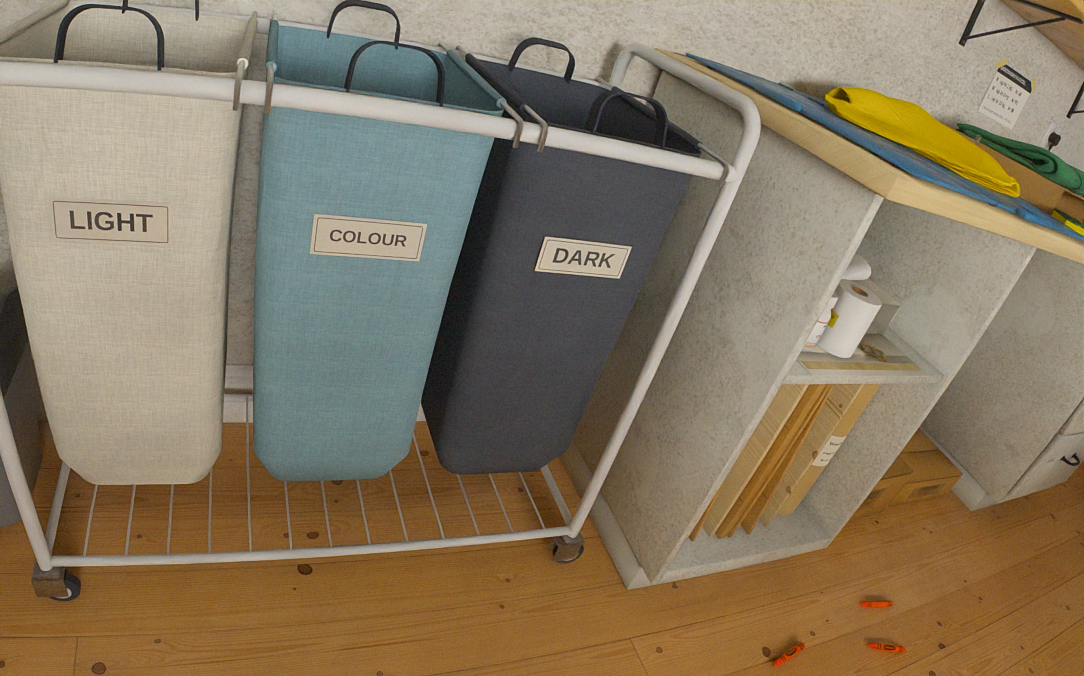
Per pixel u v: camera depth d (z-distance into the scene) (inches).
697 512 40.18
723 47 45.44
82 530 37.70
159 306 27.09
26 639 30.60
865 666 46.92
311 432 34.72
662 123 30.31
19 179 21.35
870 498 60.95
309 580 40.79
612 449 41.58
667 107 43.60
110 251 24.63
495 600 43.90
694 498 40.41
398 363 33.87
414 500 49.36
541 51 41.40
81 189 22.61
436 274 31.25
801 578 53.65
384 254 29.41
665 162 29.59
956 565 60.69
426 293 31.75
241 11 33.54
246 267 43.48
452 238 30.33
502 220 31.26
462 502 50.64
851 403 43.58
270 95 21.66
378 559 43.89
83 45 28.70
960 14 50.12
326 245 28.11
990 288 39.30
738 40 45.44
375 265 29.73
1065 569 65.26
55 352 26.38
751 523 48.73
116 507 40.09
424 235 29.53
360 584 41.78
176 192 24.23
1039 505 75.99
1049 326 61.60
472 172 28.52
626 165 30.77
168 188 24.01
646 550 44.92
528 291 33.75
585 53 42.47
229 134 24.06
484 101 30.20
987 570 61.31
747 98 30.73
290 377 32.14
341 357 32.44
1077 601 60.67
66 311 25.50
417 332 33.09
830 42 47.98
